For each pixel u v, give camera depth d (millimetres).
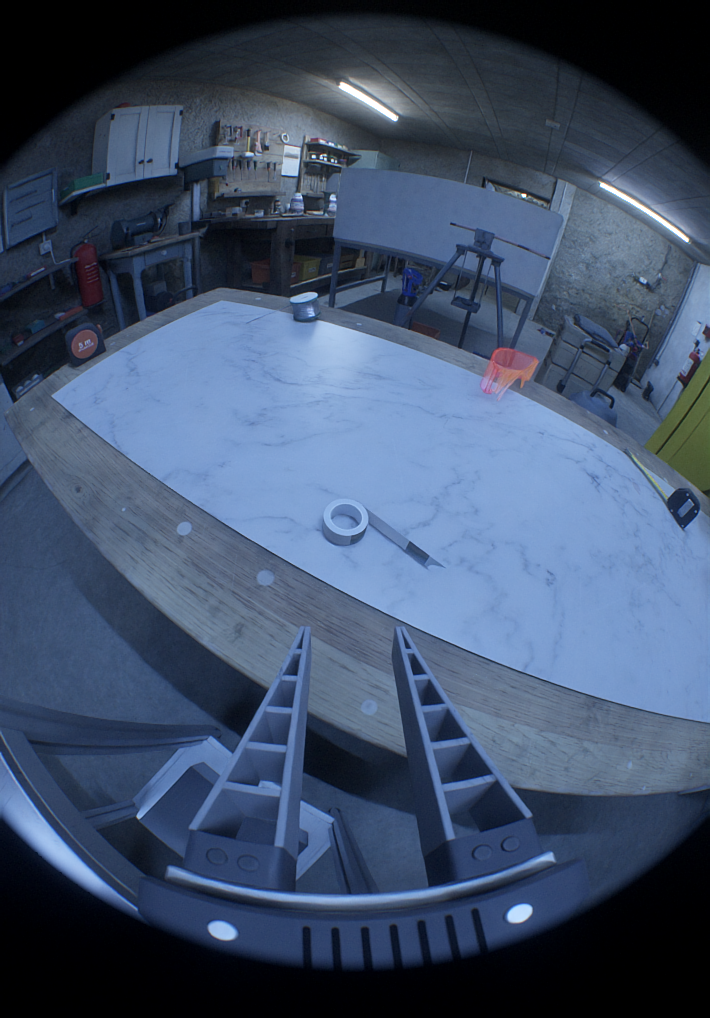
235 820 52
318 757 704
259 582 232
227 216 1617
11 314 882
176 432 319
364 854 494
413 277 1716
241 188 1803
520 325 1950
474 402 428
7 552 853
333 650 207
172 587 216
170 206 1444
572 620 232
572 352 1575
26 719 122
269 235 1966
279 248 1960
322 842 441
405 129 2087
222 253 2192
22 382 1161
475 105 1026
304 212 2703
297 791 63
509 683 198
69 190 638
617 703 179
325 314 581
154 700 718
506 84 560
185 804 394
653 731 152
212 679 807
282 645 204
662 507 355
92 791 430
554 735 168
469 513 297
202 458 299
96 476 269
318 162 2114
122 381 375
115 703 670
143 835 390
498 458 356
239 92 946
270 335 489
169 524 250
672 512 346
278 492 285
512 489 326
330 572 243
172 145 922
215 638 199
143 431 314
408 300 1848
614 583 260
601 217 2216
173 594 213
